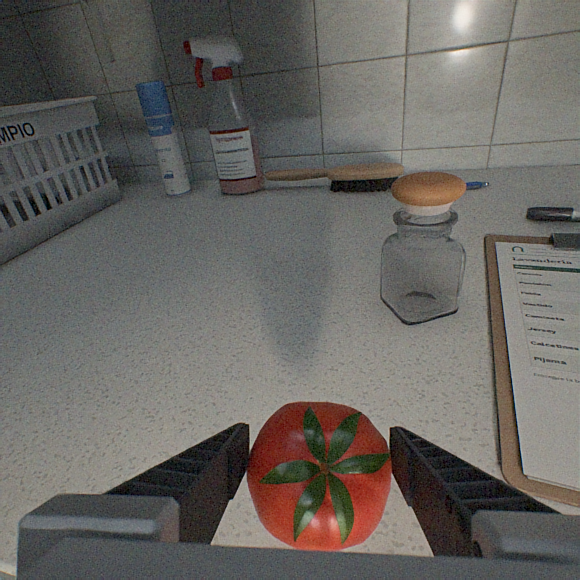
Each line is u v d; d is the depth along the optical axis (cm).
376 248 45.7
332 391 27.4
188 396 28.6
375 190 63.9
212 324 36.3
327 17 62.9
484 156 67.9
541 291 33.8
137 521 7.1
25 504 22.6
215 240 53.7
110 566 5.7
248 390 28.4
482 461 21.5
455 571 5.6
